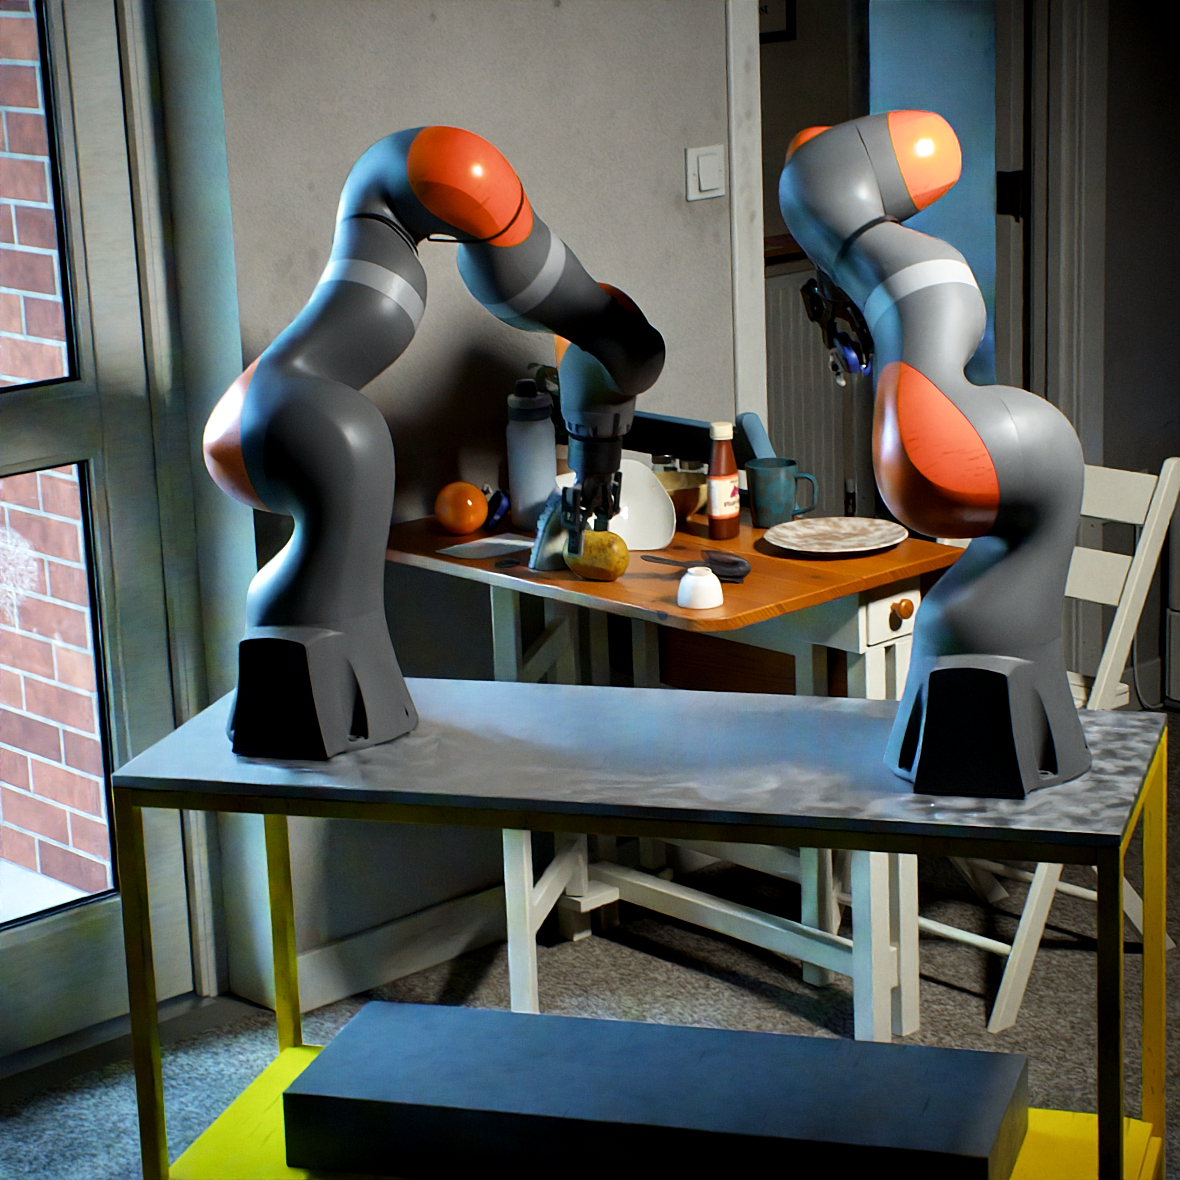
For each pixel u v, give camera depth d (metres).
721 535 4.381
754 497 4.438
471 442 4.687
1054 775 3.403
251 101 4.295
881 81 8.096
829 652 4.535
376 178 3.794
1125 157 5.703
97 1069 4.450
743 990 4.644
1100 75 5.588
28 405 4.323
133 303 4.418
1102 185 5.647
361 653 3.648
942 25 7.903
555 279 3.929
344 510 3.579
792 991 4.633
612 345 3.989
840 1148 3.516
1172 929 4.833
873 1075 3.697
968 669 3.336
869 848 3.325
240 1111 3.914
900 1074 3.698
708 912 4.660
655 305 4.914
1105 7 5.565
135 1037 3.667
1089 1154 3.695
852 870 4.357
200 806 3.560
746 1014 4.550
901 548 4.295
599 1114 3.616
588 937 4.891
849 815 3.327
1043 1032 4.444
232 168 4.292
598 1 4.721
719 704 3.767
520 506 4.474
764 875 5.147
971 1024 4.482
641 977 4.712
